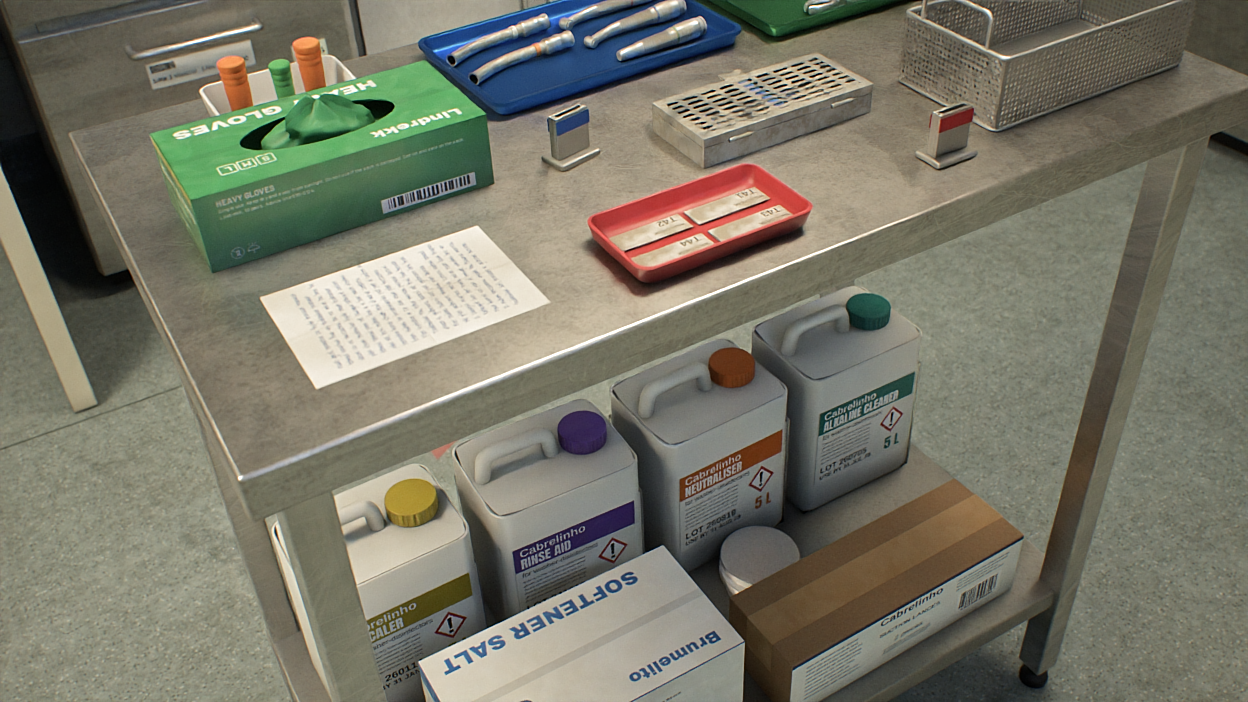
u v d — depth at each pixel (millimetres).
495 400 815
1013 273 2435
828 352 1559
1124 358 1292
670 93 1133
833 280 934
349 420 778
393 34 2584
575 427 1430
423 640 1376
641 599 1291
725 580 1518
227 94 1086
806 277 916
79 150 1087
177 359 842
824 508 1662
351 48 2547
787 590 1422
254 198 906
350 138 947
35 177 2894
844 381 1538
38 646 1778
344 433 768
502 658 1237
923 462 1727
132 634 1788
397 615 1331
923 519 1504
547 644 1249
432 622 1368
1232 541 1851
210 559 1900
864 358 1546
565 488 1379
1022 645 1633
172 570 1885
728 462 1500
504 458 1423
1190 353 2212
